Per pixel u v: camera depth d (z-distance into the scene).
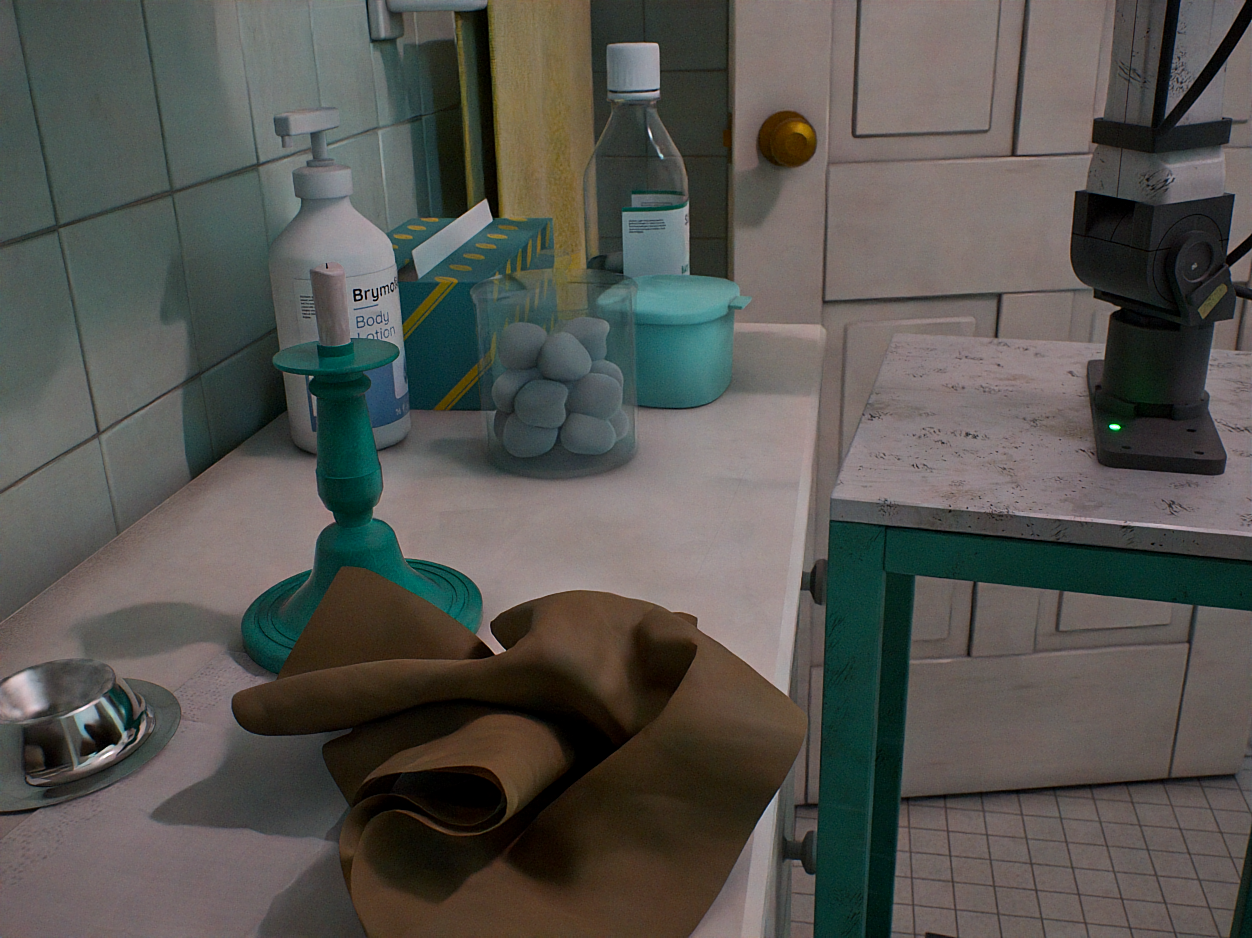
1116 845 1.646
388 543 0.506
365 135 0.984
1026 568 0.685
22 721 0.423
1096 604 1.645
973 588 1.627
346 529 0.504
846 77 1.373
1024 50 1.372
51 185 0.603
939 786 1.731
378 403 0.715
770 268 1.439
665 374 0.776
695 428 0.751
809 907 1.552
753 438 0.731
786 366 0.867
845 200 1.416
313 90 0.885
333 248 0.679
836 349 1.490
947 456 0.755
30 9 0.581
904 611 1.078
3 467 0.575
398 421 0.732
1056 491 0.699
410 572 0.520
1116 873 1.594
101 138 0.640
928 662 1.656
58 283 0.610
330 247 0.679
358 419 0.487
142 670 0.498
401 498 0.660
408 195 1.082
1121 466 0.728
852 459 0.755
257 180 0.808
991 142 1.412
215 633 0.525
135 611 0.546
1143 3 0.693
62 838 0.396
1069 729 1.713
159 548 0.608
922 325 1.482
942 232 1.439
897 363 0.941
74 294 0.623
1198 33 0.692
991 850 1.643
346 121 0.944
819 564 0.795
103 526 0.656
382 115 1.015
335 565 0.499
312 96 0.884
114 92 0.649
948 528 0.688
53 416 0.610
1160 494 0.691
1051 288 1.474
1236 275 1.486
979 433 0.792
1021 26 1.367
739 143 1.384
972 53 1.370
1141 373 0.773
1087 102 1.396
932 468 0.737
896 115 1.388
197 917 0.361
